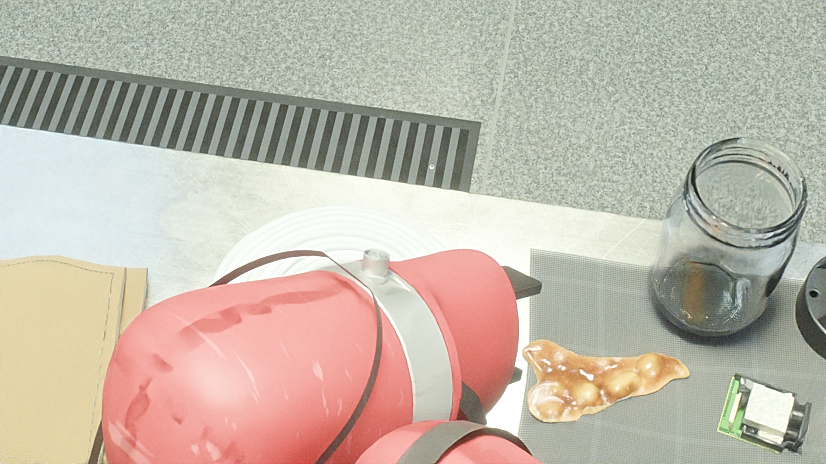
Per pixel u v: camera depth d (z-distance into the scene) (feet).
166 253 2.994
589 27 7.008
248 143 6.664
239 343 1.315
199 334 1.321
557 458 2.687
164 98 6.841
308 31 7.071
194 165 3.123
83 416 2.662
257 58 6.984
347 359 1.369
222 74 6.935
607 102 6.736
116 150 3.156
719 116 6.660
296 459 1.318
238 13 7.159
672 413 2.732
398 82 6.860
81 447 2.629
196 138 6.694
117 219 3.049
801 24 6.962
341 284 1.460
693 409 2.735
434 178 6.509
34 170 3.134
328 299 1.421
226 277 1.496
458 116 6.726
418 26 7.059
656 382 2.760
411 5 7.141
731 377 2.771
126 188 3.095
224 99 6.822
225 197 3.071
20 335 2.769
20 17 7.206
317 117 6.740
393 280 1.505
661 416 2.730
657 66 6.849
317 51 6.994
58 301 2.801
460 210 3.025
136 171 3.121
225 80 6.912
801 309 2.794
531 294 1.689
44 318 2.785
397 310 1.455
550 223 2.997
